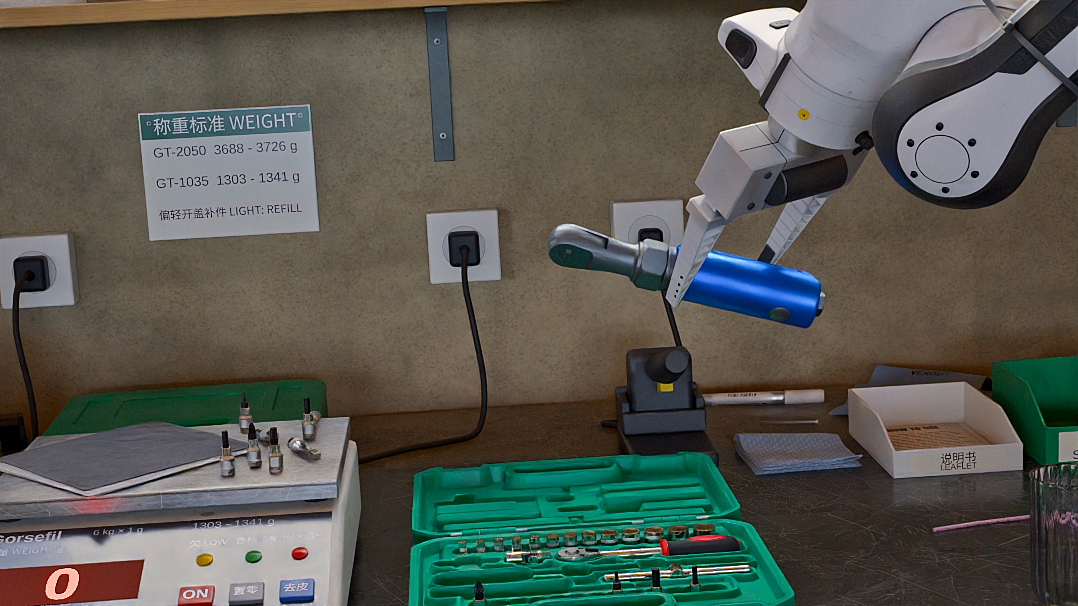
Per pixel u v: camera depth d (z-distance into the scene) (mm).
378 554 1480
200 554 1300
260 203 1958
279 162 1951
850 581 1352
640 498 1517
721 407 1948
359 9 1676
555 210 1986
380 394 2011
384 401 2013
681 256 1242
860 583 1347
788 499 1580
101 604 1253
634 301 2011
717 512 1503
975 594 1310
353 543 1423
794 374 2040
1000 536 1444
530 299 2003
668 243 1967
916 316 2037
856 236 2015
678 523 1424
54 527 1333
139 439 1489
